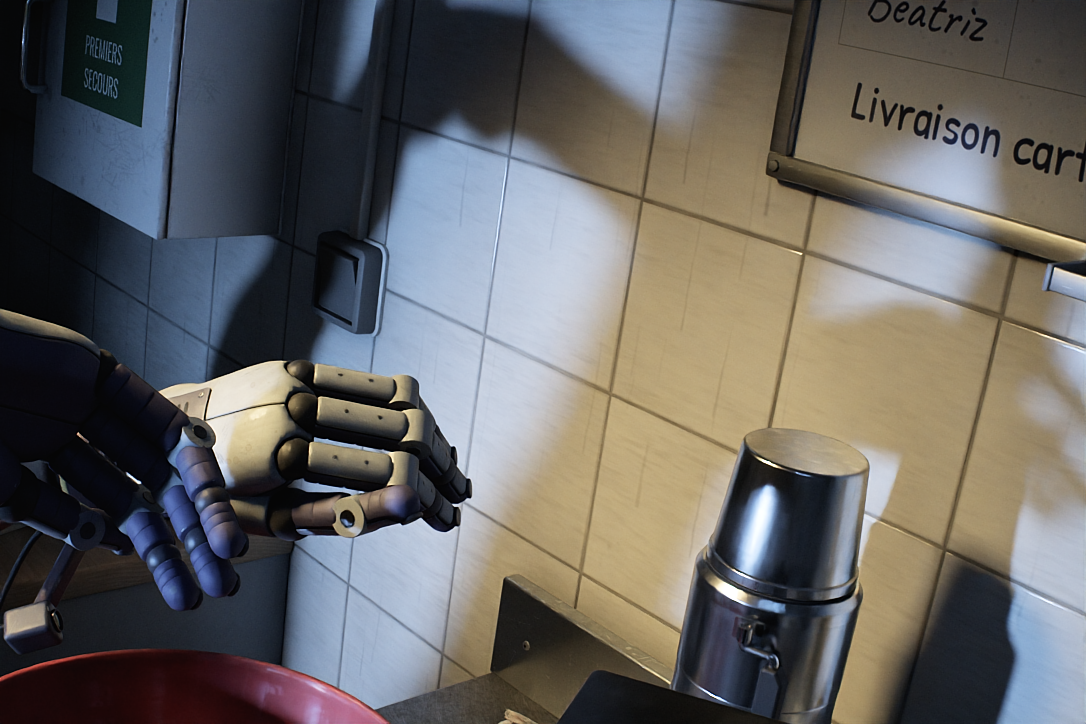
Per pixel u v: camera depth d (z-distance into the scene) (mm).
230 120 1294
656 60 984
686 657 782
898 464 863
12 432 547
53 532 572
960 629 837
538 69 1076
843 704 909
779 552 737
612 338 1043
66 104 1412
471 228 1154
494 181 1127
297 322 1367
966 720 838
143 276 1613
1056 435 778
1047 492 786
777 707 731
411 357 1231
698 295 975
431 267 1198
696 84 959
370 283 1241
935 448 841
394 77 1214
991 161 788
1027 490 795
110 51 1323
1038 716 799
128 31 1290
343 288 1261
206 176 1295
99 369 556
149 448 575
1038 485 790
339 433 631
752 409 948
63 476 577
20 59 1415
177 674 809
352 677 1353
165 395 666
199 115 1269
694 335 981
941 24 803
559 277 1080
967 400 821
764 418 941
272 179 1347
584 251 1057
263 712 812
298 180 1344
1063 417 774
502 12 1101
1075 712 781
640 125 1002
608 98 1023
